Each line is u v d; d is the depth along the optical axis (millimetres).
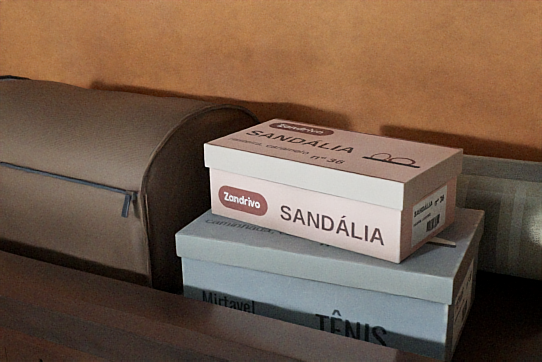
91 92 1118
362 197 787
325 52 1246
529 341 862
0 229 1076
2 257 904
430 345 788
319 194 826
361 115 1248
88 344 845
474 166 988
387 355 680
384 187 767
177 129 936
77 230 985
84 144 964
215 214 935
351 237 815
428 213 826
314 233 845
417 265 782
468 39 1127
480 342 863
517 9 1082
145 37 1414
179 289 993
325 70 1255
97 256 976
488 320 910
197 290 896
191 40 1366
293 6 1249
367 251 807
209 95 1383
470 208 960
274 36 1282
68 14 1487
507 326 895
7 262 890
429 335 785
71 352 874
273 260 833
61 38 1515
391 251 787
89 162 950
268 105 1329
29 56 1572
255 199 886
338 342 703
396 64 1193
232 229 887
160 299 792
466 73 1144
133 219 923
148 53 1421
